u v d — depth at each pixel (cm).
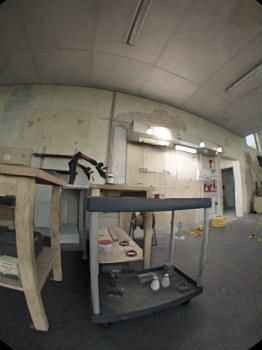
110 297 58.4
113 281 64.1
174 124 307.3
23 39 108.7
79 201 205.3
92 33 132.0
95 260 46.6
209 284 76.6
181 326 41.1
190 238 210.3
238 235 182.4
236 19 74.4
